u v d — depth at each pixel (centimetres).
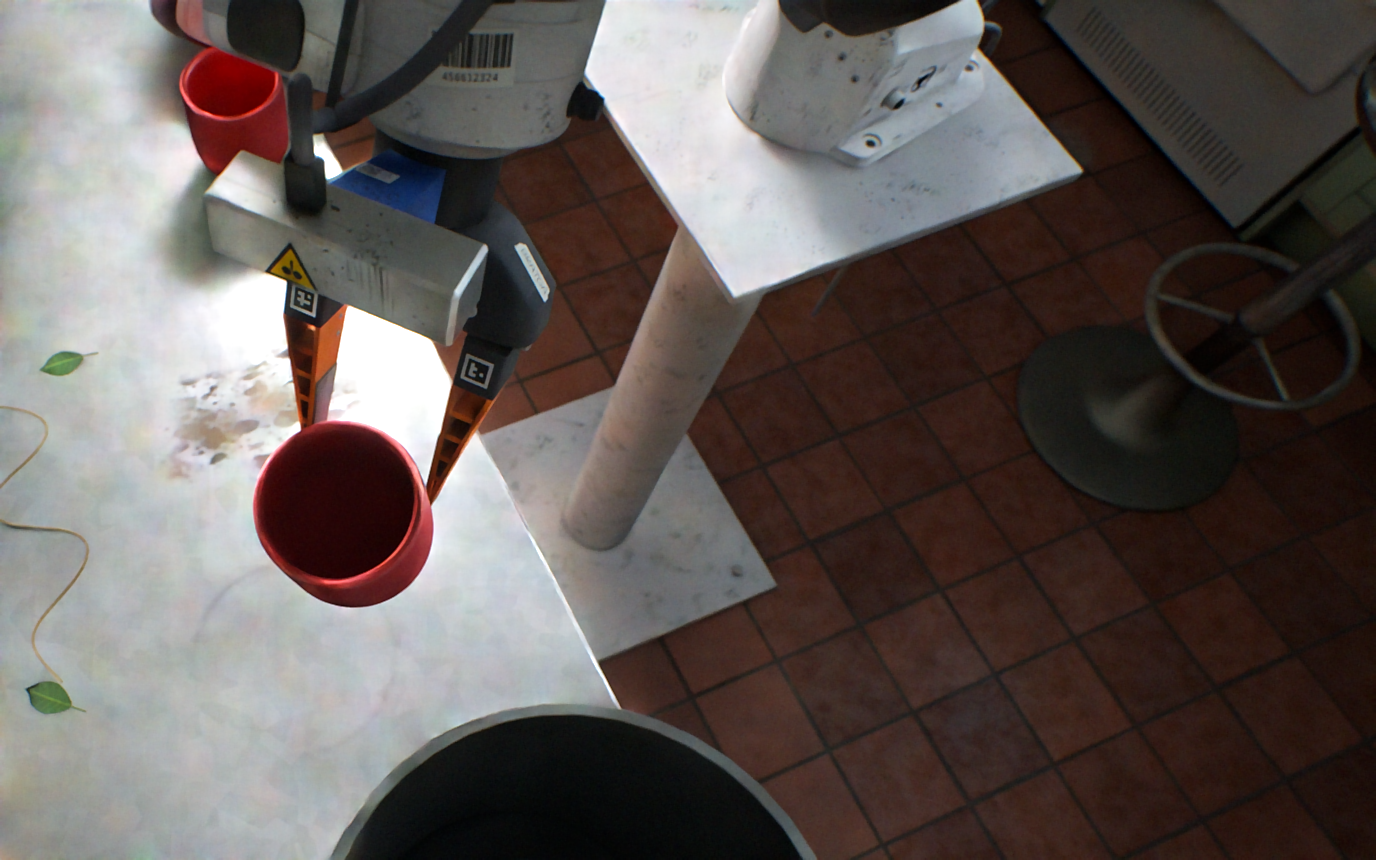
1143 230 190.0
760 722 155.1
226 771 64.6
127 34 88.1
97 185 81.9
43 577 69.4
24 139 83.7
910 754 153.3
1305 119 171.5
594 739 33.3
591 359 178.8
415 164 34.1
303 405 46.4
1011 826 149.4
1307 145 172.6
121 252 79.5
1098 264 186.9
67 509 71.3
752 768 152.5
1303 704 156.4
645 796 36.6
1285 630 160.8
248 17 32.7
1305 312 183.3
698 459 170.2
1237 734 154.6
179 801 63.9
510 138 31.9
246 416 74.1
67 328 76.8
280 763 64.8
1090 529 167.2
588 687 66.7
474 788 39.3
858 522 167.7
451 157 34.1
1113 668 158.4
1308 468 171.4
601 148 196.6
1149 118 195.0
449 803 40.2
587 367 178.2
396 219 30.6
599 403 174.1
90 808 63.7
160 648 67.6
